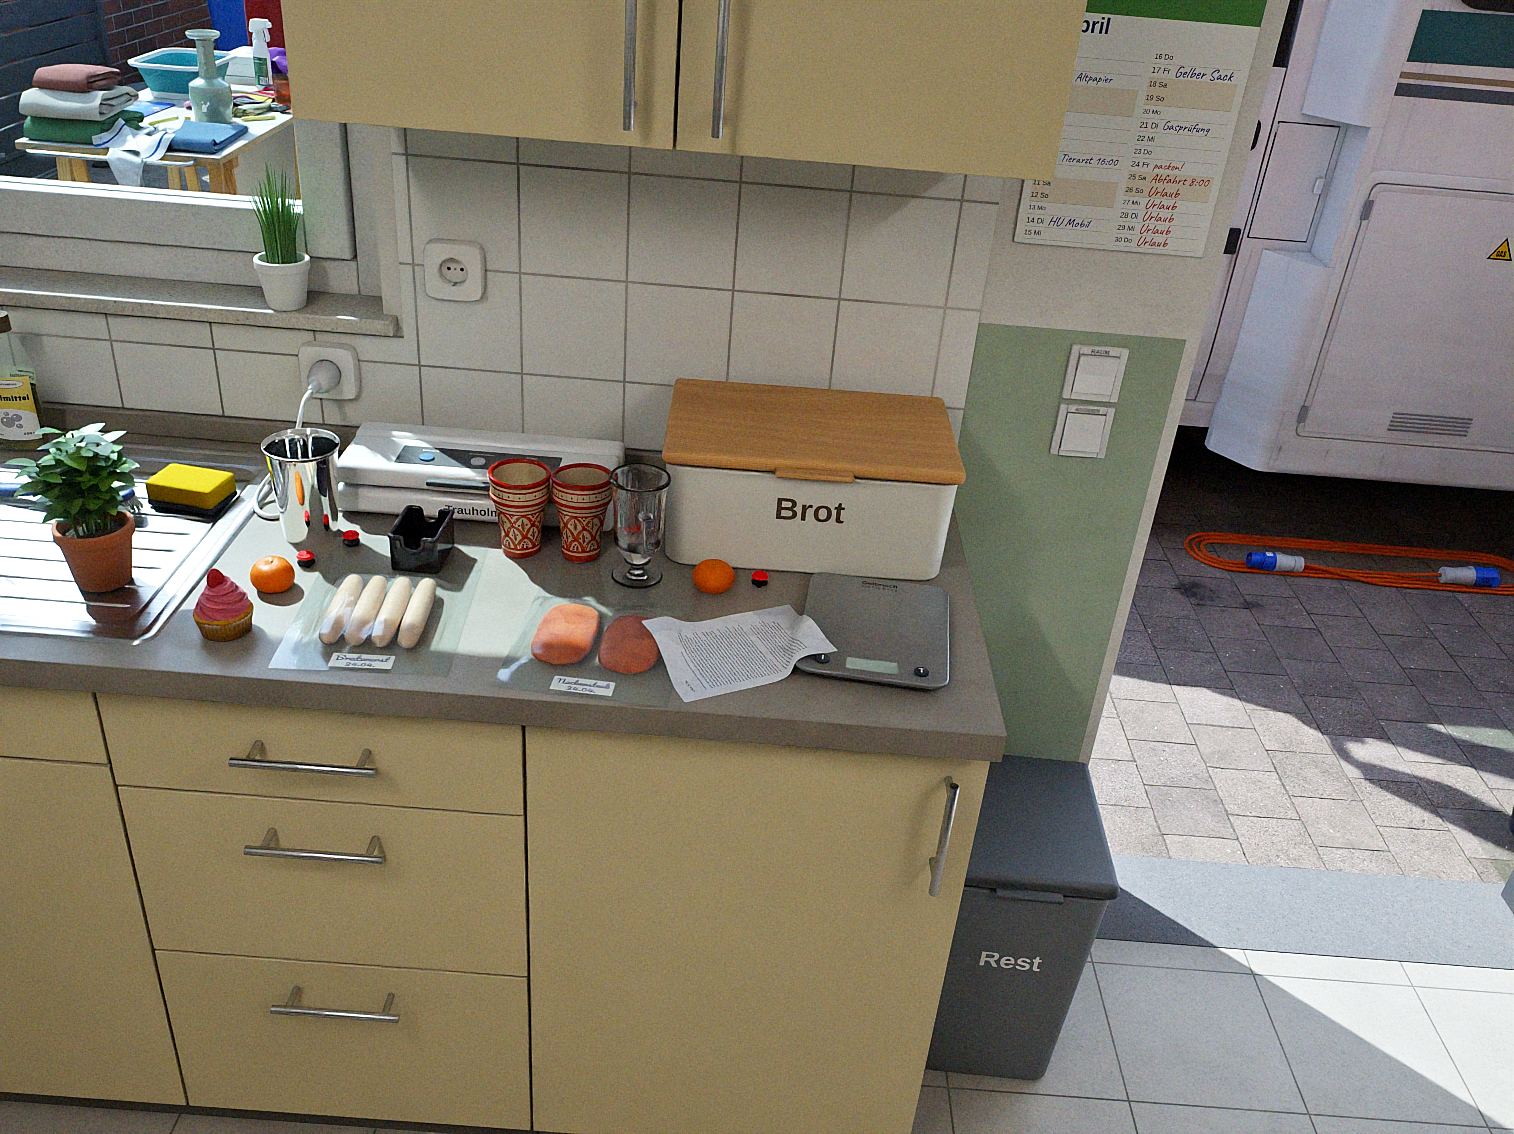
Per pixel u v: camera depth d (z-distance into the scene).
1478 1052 2.253
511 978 1.704
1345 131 3.263
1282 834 2.726
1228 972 2.373
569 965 1.688
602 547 1.729
